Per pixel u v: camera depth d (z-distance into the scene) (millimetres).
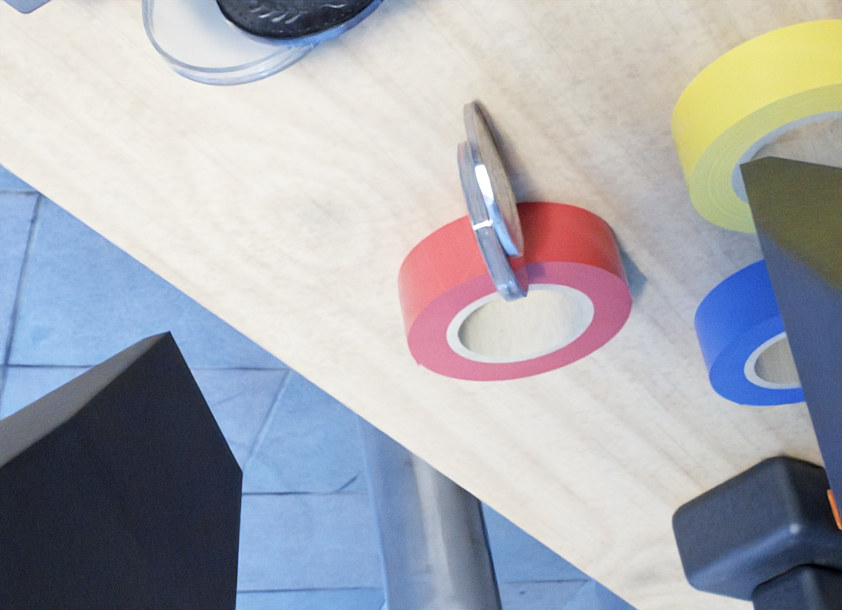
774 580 624
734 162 420
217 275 460
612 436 584
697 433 593
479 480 596
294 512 2402
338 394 527
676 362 546
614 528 653
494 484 601
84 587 74
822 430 72
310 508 2399
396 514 734
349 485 2357
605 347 530
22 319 1869
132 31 373
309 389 2109
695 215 474
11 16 362
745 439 604
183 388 91
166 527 83
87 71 381
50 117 392
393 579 726
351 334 498
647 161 448
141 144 406
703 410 579
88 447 77
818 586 612
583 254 451
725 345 502
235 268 458
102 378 83
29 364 1955
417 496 734
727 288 505
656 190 460
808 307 63
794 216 69
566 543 658
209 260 453
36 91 384
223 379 2053
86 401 79
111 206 425
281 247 453
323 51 389
